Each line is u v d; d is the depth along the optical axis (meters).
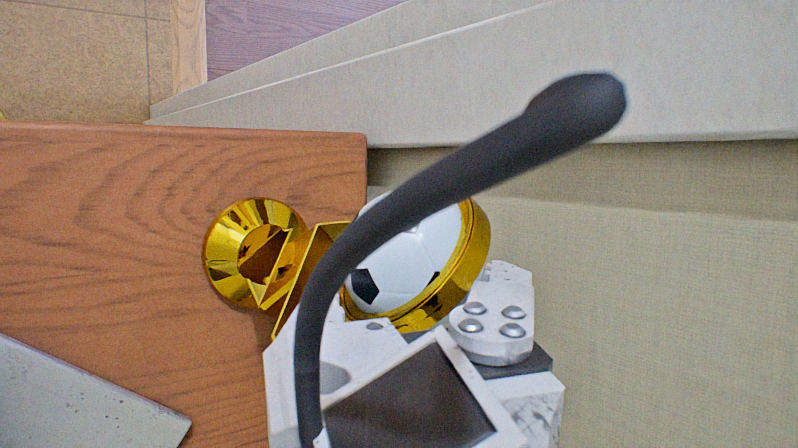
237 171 0.300
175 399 0.295
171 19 1.012
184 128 0.285
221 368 0.306
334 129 0.389
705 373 0.194
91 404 0.266
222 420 0.309
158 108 0.942
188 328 0.295
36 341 0.259
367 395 0.104
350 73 0.366
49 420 0.258
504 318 0.146
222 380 0.307
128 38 0.980
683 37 0.182
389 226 0.061
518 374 0.137
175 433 0.288
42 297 0.259
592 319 0.232
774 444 0.177
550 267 0.250
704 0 0.175
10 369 0.248
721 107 0.173
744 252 0.181
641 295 0.213
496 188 0.276
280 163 0.312
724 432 0.190
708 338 0.193
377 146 0.345
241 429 0.316
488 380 0.134
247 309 0.310
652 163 0.206
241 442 0.317
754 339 0.180
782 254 0.172
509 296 0.158
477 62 0.264
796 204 0.168
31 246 0.254
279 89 0.468
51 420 0.258
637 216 0.213
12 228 0.250
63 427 0.261
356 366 0.130
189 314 0.294
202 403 0.303
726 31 0.171
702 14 0.176
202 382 0.301
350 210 0.338
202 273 0.295
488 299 0.156
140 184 0.275
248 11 1.083
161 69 1.013
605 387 0.229
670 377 0.205
